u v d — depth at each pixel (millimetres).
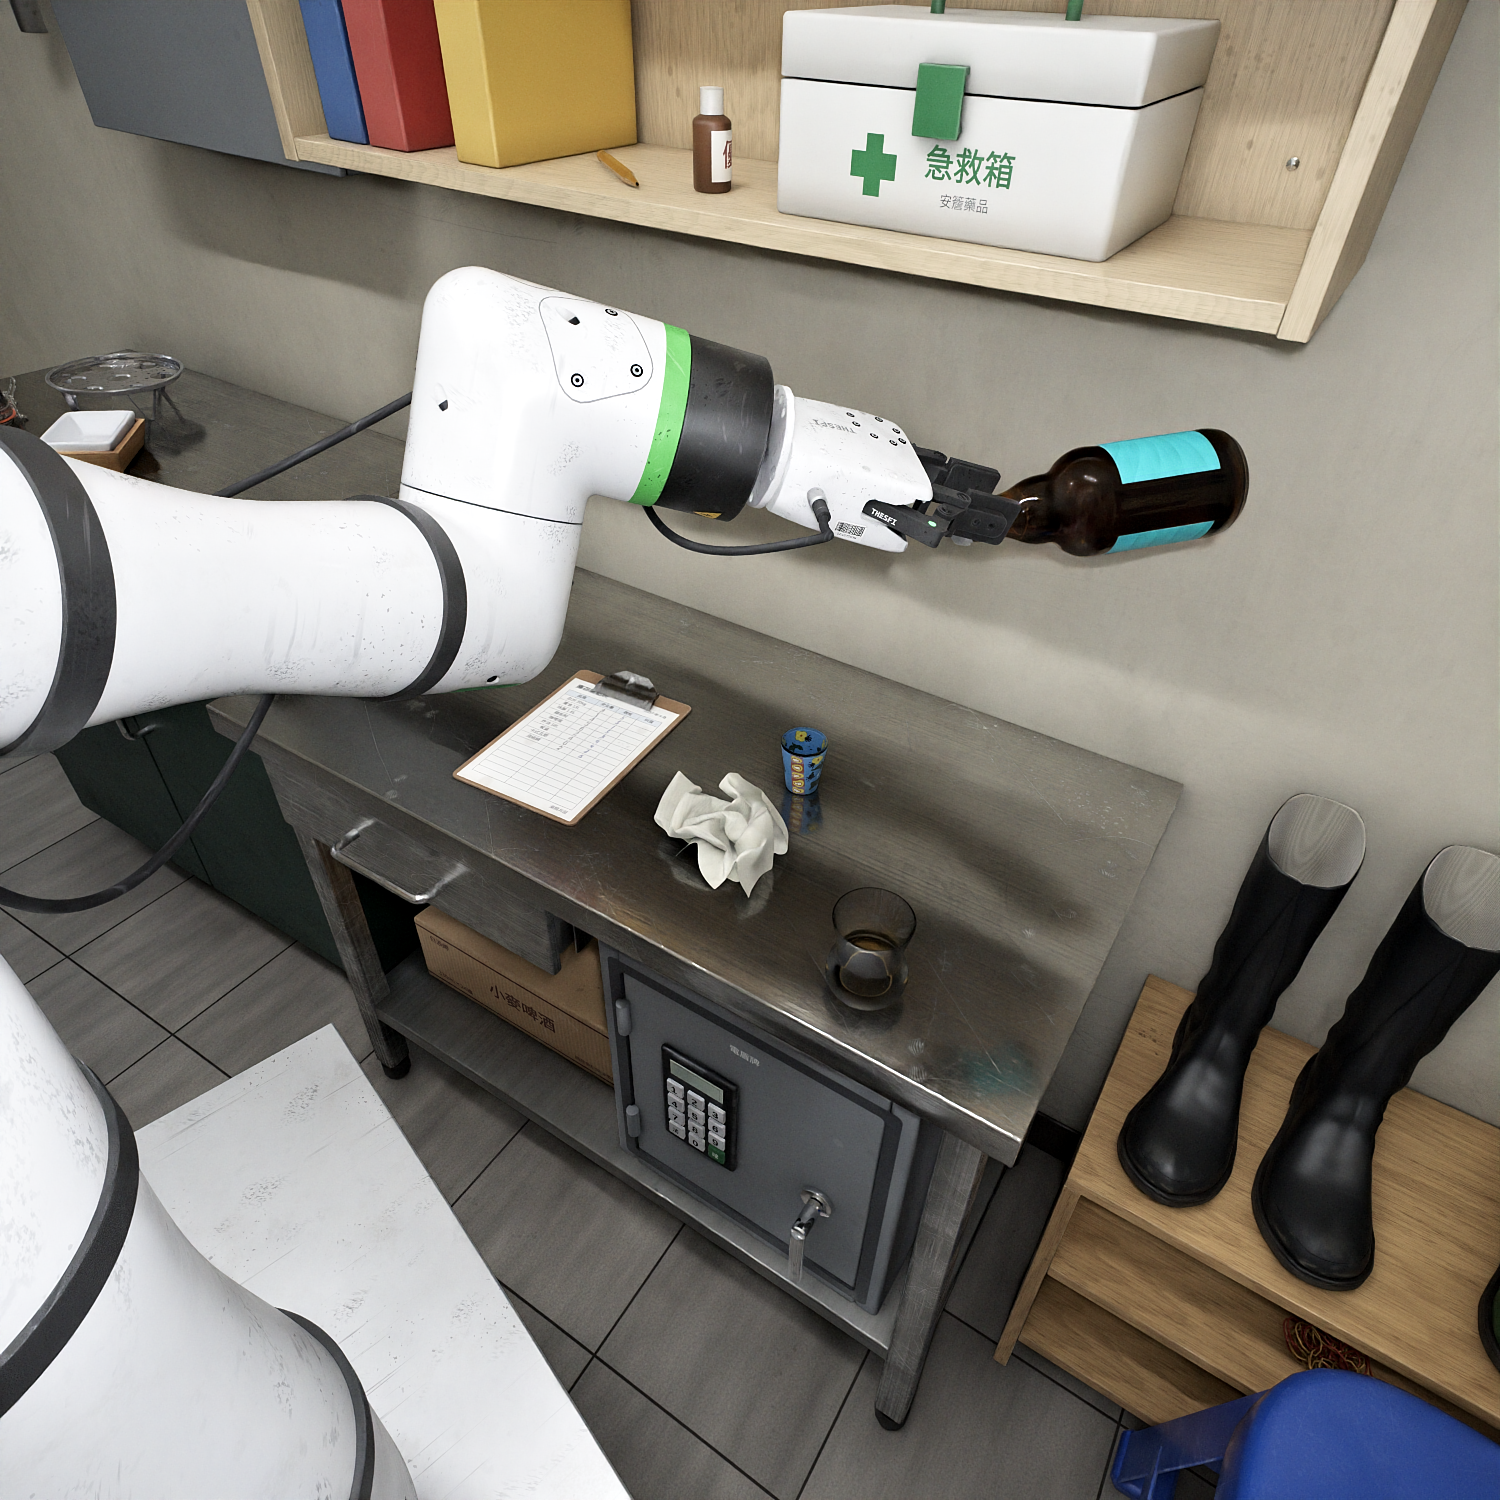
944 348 974
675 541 597
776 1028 848
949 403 1000
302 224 1365
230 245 1468
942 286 944
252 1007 1715
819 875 956
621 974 1068
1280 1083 1127
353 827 1129
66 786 2142
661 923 903
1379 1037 950
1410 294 764
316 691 483
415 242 1272
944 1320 1354
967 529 653
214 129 1202
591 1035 1332
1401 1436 859
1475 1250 991
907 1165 956
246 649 418
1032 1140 1546
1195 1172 995
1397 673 908
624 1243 1420
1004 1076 790
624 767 1069
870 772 1079
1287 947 958
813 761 1011
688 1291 1373
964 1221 918
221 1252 692
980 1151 835
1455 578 845
